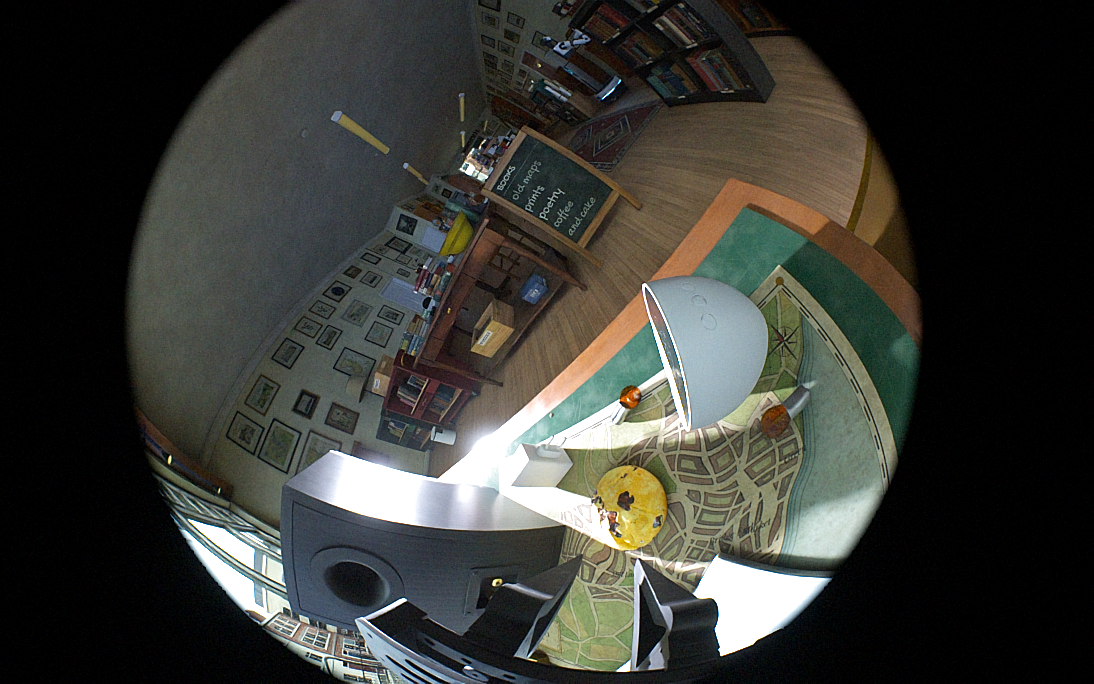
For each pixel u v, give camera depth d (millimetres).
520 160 1136
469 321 4116
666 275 245
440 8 1231
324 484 140
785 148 373
